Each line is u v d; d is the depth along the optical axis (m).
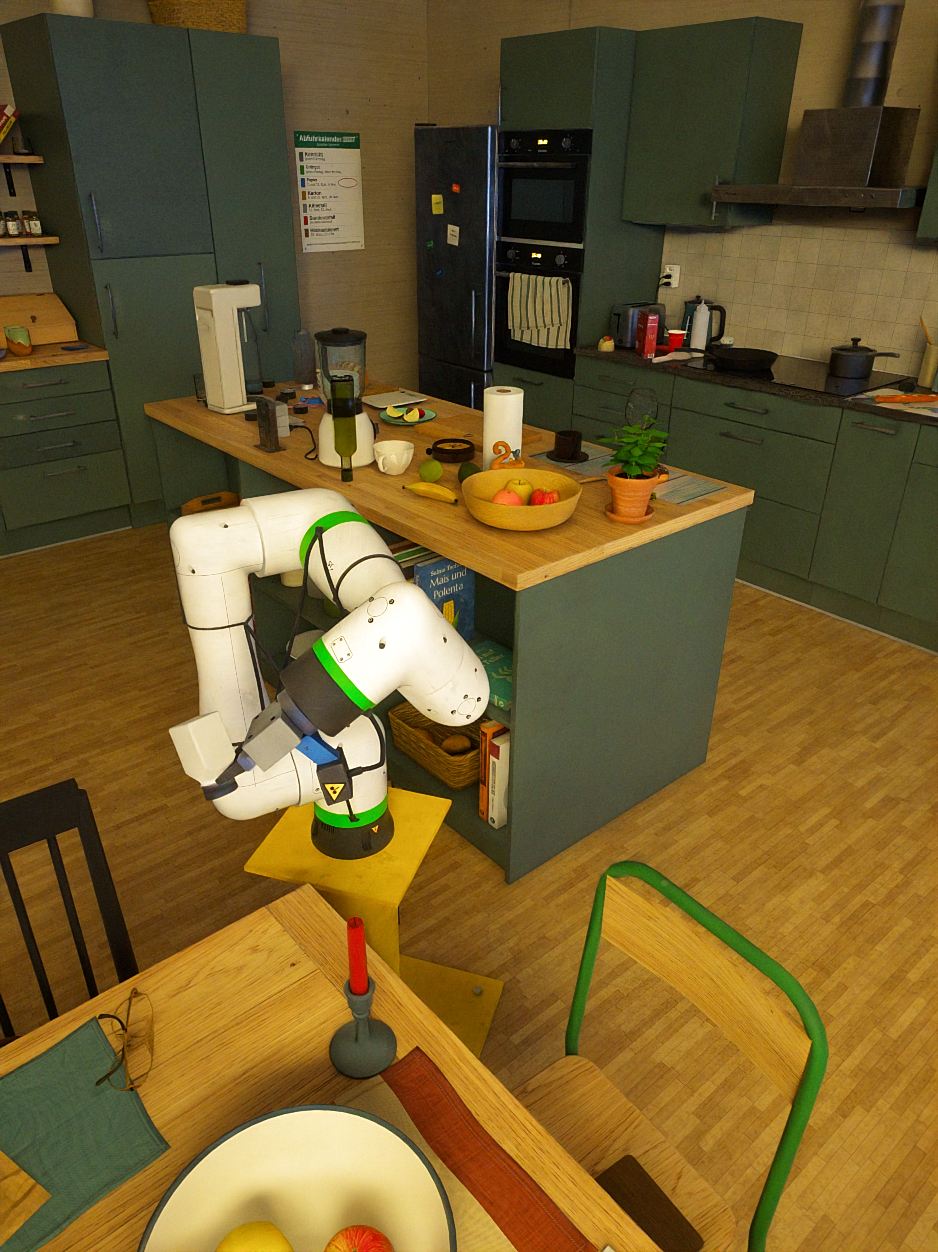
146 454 4.495
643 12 4.236
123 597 3.932
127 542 4.495
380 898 1.525
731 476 3.911
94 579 4.097
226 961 1.219
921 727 3.067
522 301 4.457
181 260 4.269
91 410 4.265
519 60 4.121
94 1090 1.051
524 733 2.180
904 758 2.906
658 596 2.349
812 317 4.034
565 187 4.652
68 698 3.194
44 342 4.275
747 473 3.846
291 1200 0.924
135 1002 1.160
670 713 2.616
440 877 2.407
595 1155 1.277
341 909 1.667
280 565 1.378
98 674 3.343
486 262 4.585
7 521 4.200
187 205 4.198
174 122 4.037
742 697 3.230
